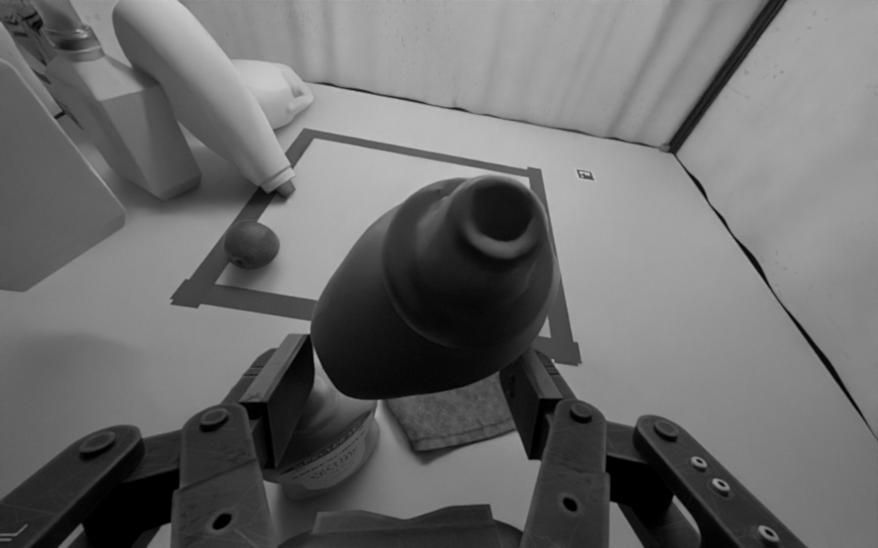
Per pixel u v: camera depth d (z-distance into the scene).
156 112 0.465
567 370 0.450
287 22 0.801
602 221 0.683
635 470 0.077
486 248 0.053
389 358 0.088
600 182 0.783
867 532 0.375
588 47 0.793
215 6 0.786
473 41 0.808
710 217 0.758
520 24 0.769
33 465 0.303
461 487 0.343
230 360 0.390
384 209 0.604
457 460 0.359
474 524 0.058
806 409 0.468
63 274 0.428
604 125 0.919
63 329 0.384
